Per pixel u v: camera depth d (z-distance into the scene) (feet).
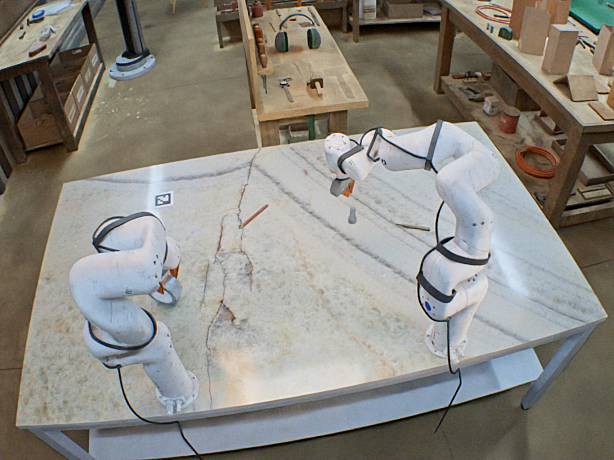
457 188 3.104
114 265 2.622
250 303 4.814
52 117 10.427
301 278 5.022
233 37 15.294
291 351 4.421
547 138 9.974
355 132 11.093
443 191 3.185
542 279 4.891
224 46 14.801
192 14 17.263
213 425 5.593
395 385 5.931
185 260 5.230
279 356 4.386
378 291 4.877
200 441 5.438
